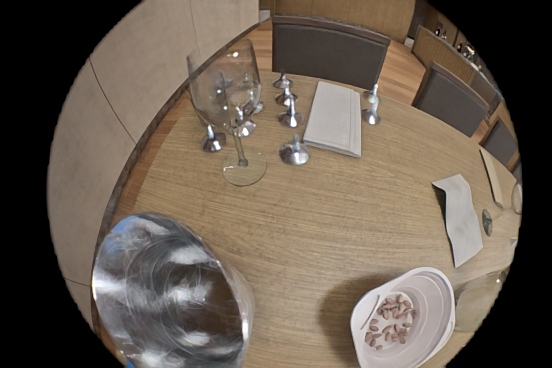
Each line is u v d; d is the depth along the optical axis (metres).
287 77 0.420
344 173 0.299
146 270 0.149
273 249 0.246
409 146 0.336
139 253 0.134
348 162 0.309
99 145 0.758
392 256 0.241
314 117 0.337
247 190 0.282
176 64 1.280
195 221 0.259
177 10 0.839
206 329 0.186
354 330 0.139
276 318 0.205
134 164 1.183
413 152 0.329
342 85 0.415
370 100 0.387
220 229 0.255
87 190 0.704
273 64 0.654
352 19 2.989
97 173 0.788
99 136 0.737
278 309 0.211
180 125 0.344
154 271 0.161
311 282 0.228
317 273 0.233
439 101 0.527
